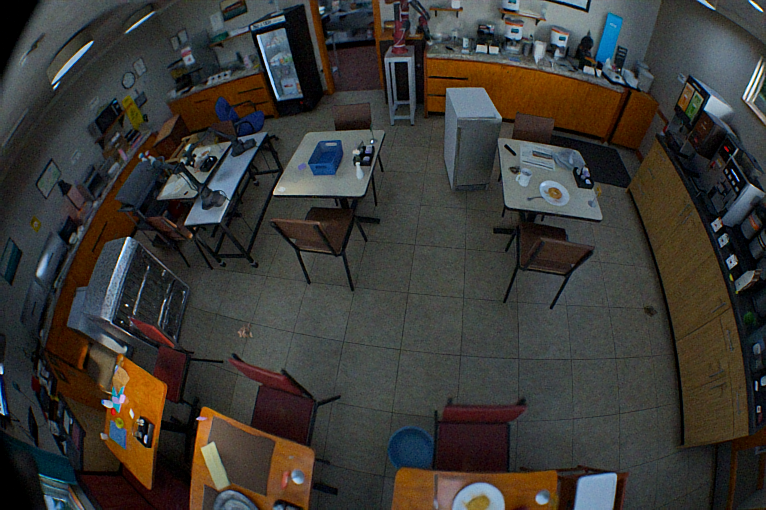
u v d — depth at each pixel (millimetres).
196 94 3261
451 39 3146
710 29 1235
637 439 1584
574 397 1835
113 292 1285
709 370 1353
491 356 2040
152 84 2781
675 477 1315
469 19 2970
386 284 2361
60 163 1302
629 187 2825
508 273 2393
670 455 1439
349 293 2322
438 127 3485
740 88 1143
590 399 1812
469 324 2174
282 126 3712
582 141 3407
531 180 1916
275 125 3751
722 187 1381
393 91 3479
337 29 5445
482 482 1013
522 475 1015
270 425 1373
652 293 2235
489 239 2574
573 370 1943
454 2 2703
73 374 1202
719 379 1215
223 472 956
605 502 893
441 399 1890
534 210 1773
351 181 1929
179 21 2477
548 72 2821
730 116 1338
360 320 2202
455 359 2037
